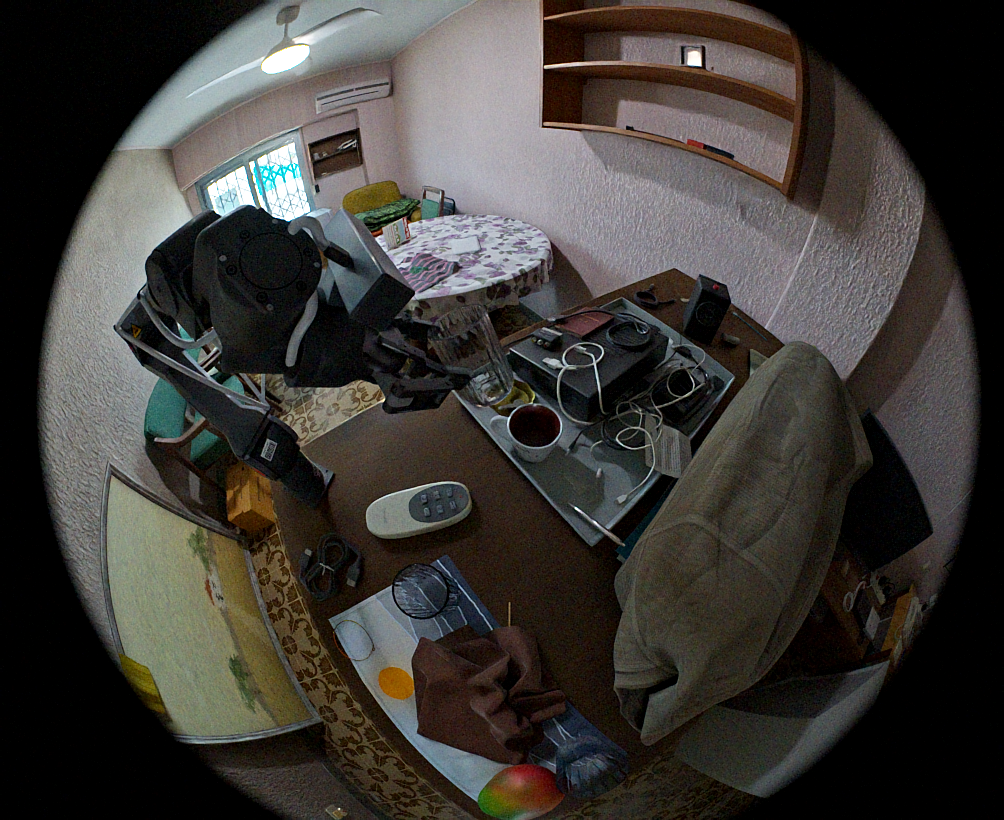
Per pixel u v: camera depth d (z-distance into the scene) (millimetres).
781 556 136
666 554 190
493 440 507
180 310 96
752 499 178
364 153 2246
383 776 428
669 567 180
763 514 165
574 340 542
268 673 597
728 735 333
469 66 1048
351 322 178
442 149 1875
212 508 1078
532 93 977
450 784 147
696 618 141
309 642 859
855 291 386
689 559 166
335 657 271
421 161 2234
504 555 389
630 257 1244
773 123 334
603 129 714
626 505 416
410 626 318
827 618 490
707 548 162
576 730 216
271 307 97
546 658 294
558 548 394
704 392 498
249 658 571
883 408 431
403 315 278
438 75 1267
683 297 821
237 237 80
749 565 140
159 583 365
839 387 271
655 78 497
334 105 1504
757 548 147
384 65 1438
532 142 1233
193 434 836
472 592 354
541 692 252
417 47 1102
